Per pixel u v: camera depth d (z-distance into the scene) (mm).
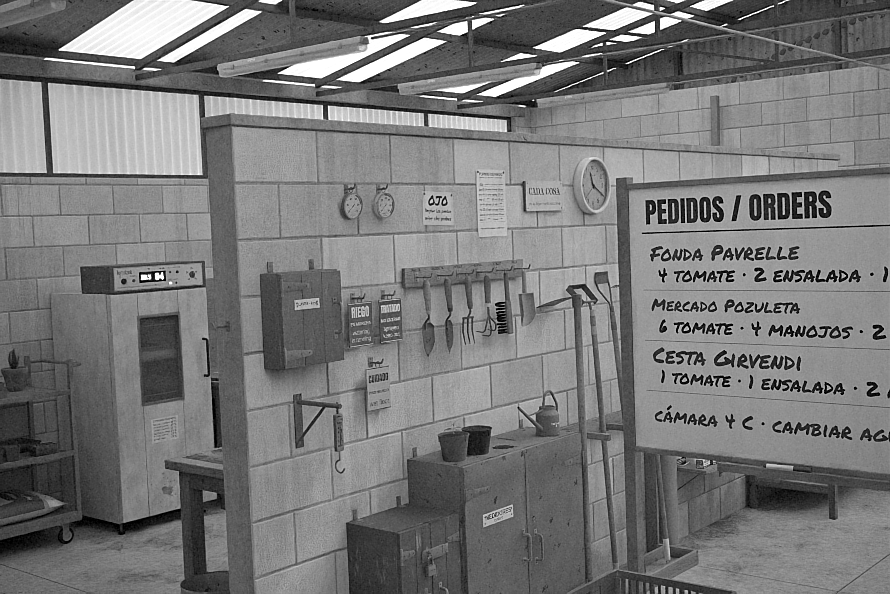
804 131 9415
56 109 7354
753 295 3204
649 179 6023
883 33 9056
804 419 3131
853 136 9152
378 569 4182
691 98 10068
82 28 7043
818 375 3096
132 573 6079
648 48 7062
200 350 7236
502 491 4544
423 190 4617
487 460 4469
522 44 9306
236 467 3957
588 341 5574
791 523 6550
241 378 3904
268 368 3944
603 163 5579
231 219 3878
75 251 7339
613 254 5749
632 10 8960
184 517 4733
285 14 7322
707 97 9966
